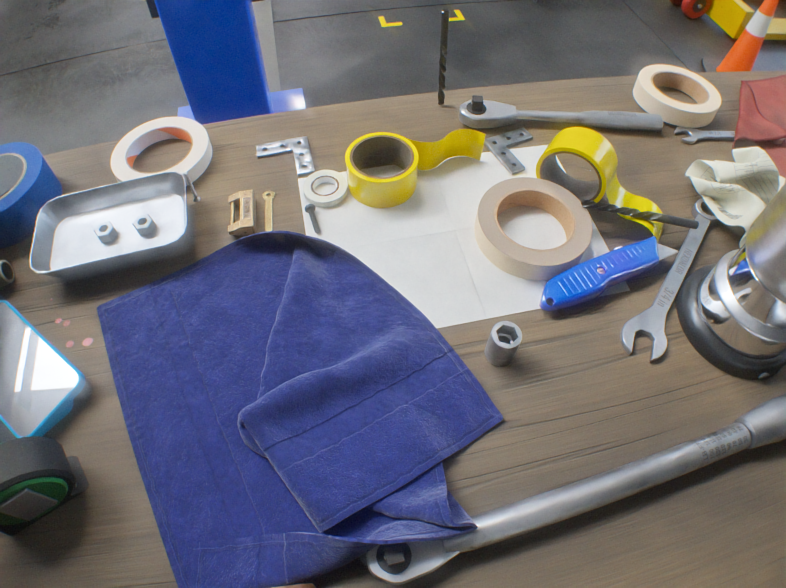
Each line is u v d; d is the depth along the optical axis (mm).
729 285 410
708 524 361
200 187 544
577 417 410
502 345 406
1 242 490
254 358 432
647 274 489
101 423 399
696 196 550
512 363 436
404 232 512
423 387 415
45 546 343
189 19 1390
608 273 462
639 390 423
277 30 2344
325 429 390
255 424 374
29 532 348
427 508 342
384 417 395
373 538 338
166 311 456
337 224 516
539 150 582
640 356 440
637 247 479
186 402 409
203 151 550
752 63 2094
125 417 400
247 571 333
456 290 475
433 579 343
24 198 478
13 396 389
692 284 461
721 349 424
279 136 590
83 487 367
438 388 415
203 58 1506
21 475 307
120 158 545
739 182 531
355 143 526
